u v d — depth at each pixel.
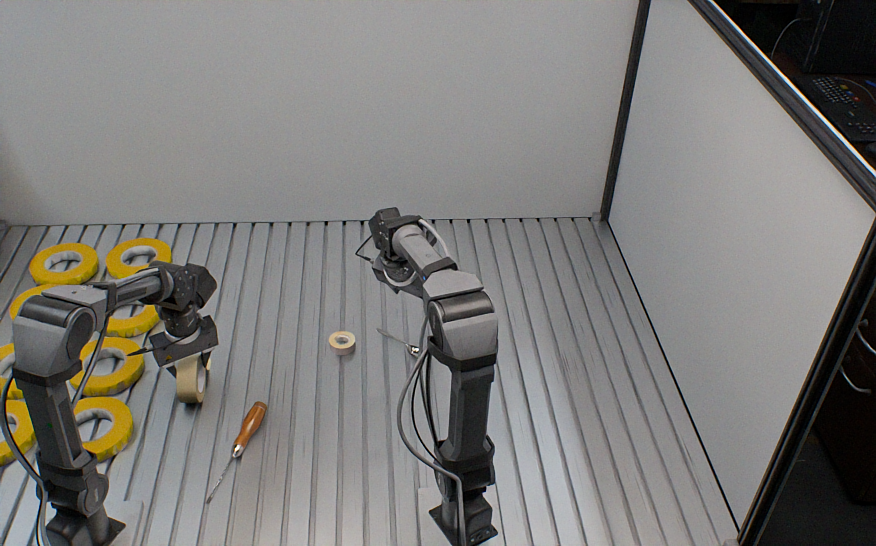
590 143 2.010
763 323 1.305
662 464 1.527
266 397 1.608
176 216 2.045
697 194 1.555
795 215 1.201
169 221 2.053
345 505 1.417
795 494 2.371
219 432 1.550
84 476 1.211
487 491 1.429
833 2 2.714
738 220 1.385
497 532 1.360
